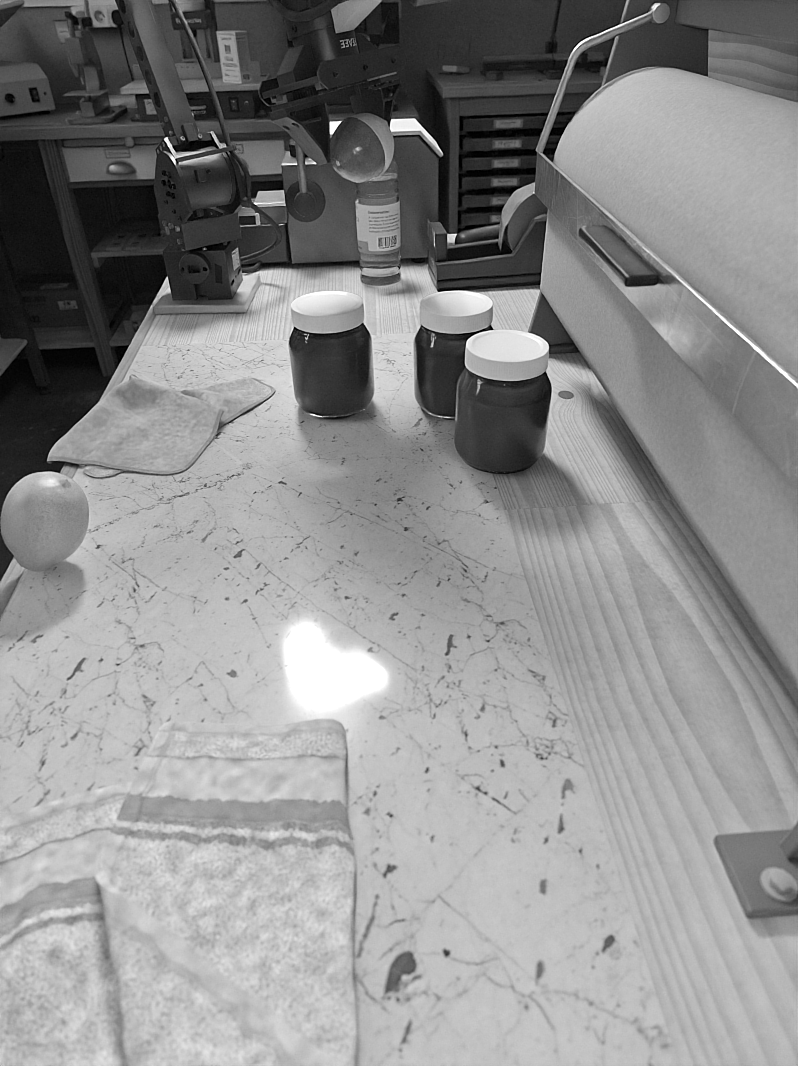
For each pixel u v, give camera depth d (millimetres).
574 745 460
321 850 395
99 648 535
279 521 654
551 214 790
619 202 599
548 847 407
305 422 796
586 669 510
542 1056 330
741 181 463
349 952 354
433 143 1124
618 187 607
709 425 459
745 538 423
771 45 790
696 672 505
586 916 377
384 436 769
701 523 477
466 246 1149
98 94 2511
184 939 364
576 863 399
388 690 498
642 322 557
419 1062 329
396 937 371
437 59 3037
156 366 919
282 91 696
